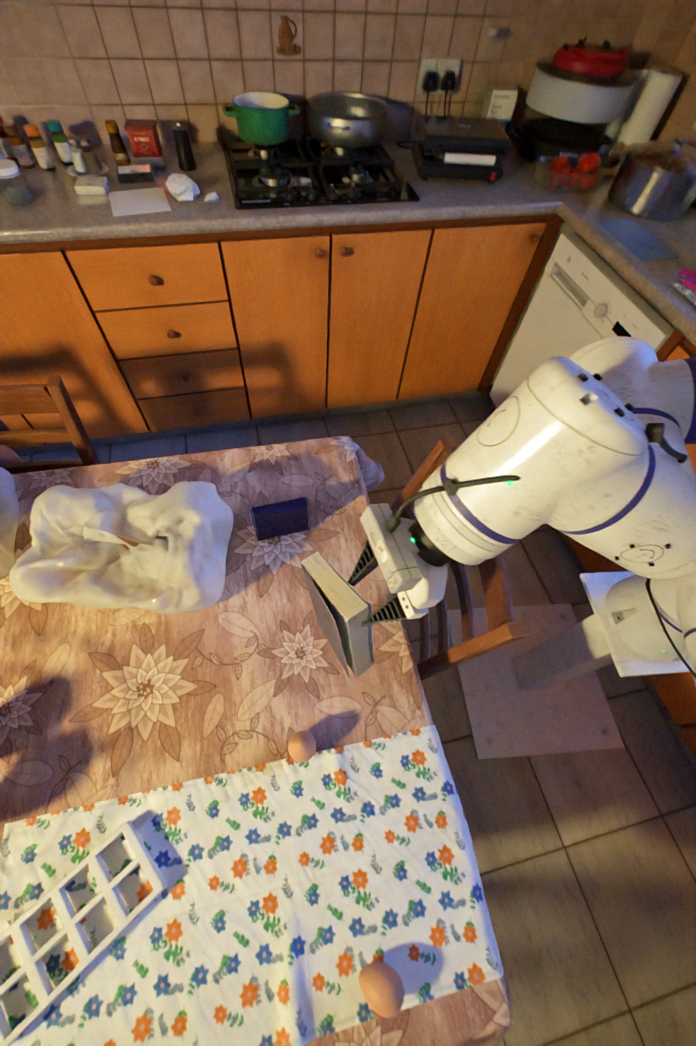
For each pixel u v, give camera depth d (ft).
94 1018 1.610
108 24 4.071
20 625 2.379
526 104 5.345
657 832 4.127
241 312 4.857
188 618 2.447
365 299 5.069
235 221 4.018
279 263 4.492
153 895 1.753
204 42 4.304
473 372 6.515
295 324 5.141
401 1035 1.627
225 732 2.146
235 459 3.087
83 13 3.983
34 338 4.579
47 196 4.056
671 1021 3.452
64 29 4.037
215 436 6.554
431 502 1.211
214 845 1.902
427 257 4.828
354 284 4.878
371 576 2.645
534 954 3.623
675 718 4.319
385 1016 1.574
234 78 4.569
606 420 0.884
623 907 3.816
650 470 1.027
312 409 6.411
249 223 4.055
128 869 1.793
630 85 4.429
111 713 2.166
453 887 1.866
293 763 2.086
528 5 4.603
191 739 2.122
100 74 4.329
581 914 3.776
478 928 1.794
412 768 2.100
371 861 1.900
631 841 4.079
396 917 1.804
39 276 4.090
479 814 4.134
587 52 4.274
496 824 4.098
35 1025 1.593
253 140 4.462
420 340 5.770
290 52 4.495
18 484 2.879
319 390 6.121
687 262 3.989
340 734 2.167
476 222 4.656
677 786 4.344
